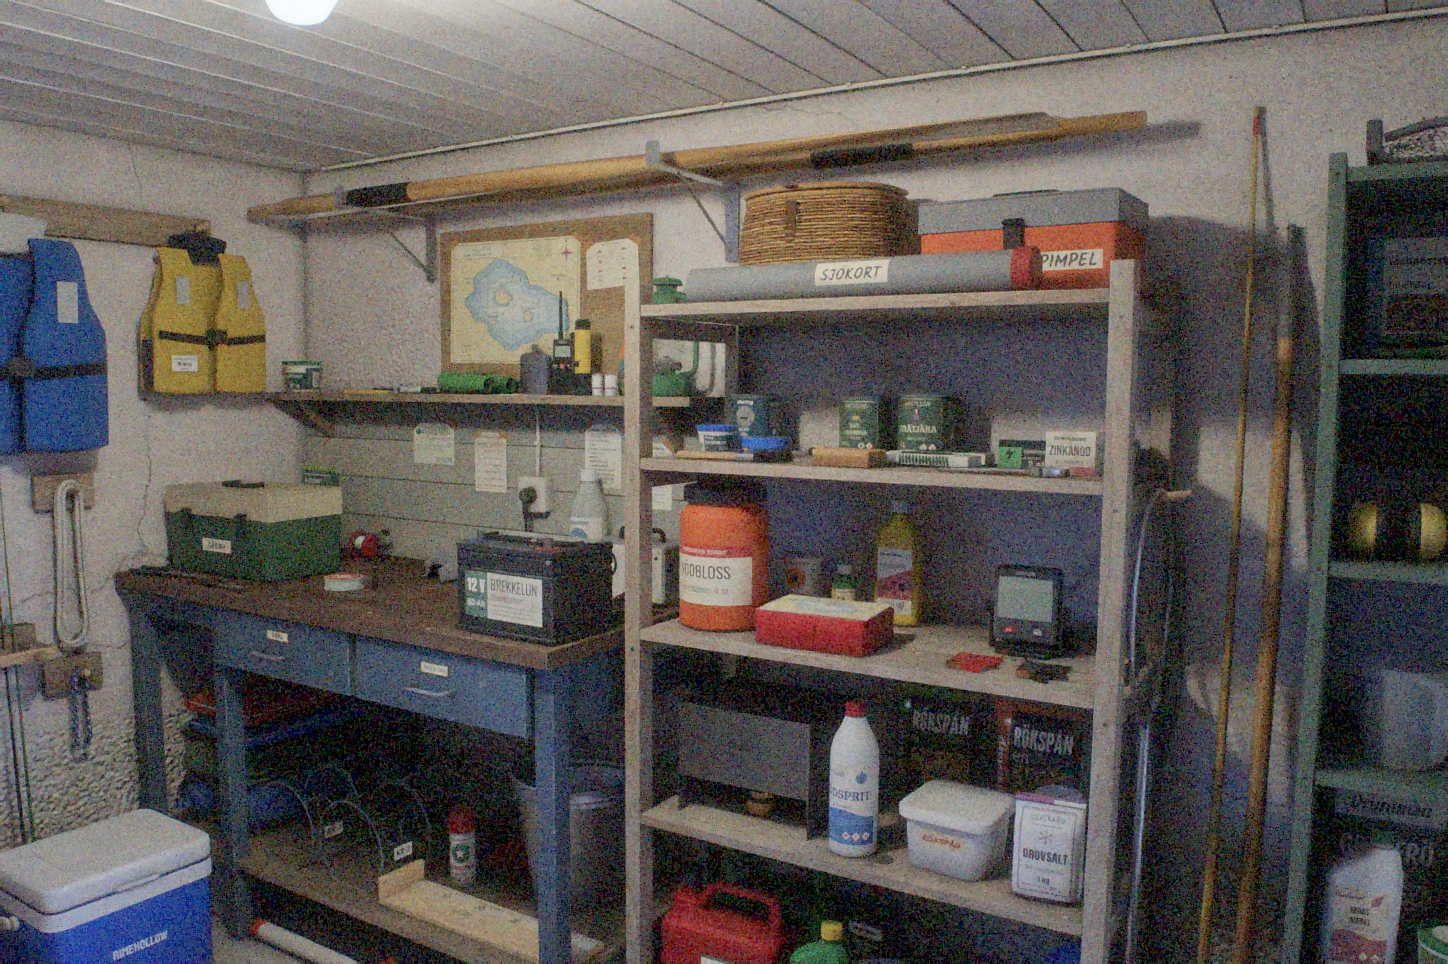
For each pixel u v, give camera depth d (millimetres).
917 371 2149
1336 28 1721
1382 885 1527
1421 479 1706
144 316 2619
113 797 2691
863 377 2211
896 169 2142
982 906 1728
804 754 1950
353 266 2990
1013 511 2067
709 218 2256
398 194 2531
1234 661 1876
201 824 2722
